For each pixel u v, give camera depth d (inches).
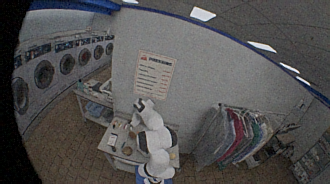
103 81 112.11
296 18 28.14
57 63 41.31
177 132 53.40
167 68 40.76
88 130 51.39
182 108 50.38
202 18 117.29
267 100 57.59
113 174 36.51
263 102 57.63
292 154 75.32
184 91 46.42
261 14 46.31
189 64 41.46
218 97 50.36
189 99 48.60
